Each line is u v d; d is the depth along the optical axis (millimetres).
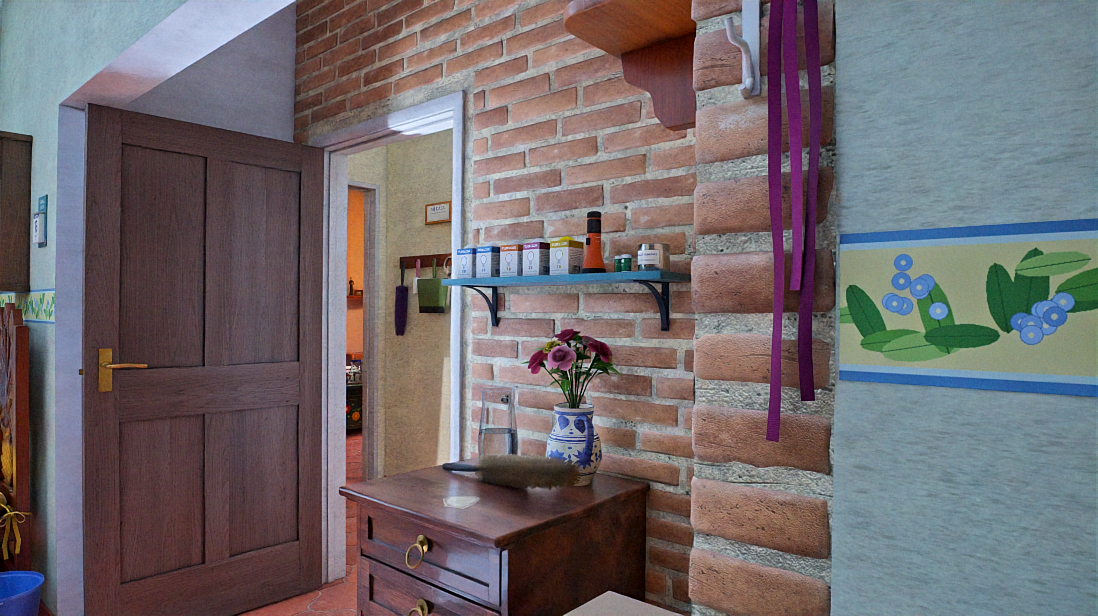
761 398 632
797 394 612
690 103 922
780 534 617
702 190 671
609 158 1872
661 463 1757
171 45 1814
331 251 2916
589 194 1914
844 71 583
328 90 2832
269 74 2935
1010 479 501
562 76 1980
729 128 650
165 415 2387
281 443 2730
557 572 1498
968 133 520
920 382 542
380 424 4530
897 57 554
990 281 510
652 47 963
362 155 4403
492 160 2174
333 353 2927
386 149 4549
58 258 2336
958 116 525
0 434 2598
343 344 2979
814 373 596
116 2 1909
